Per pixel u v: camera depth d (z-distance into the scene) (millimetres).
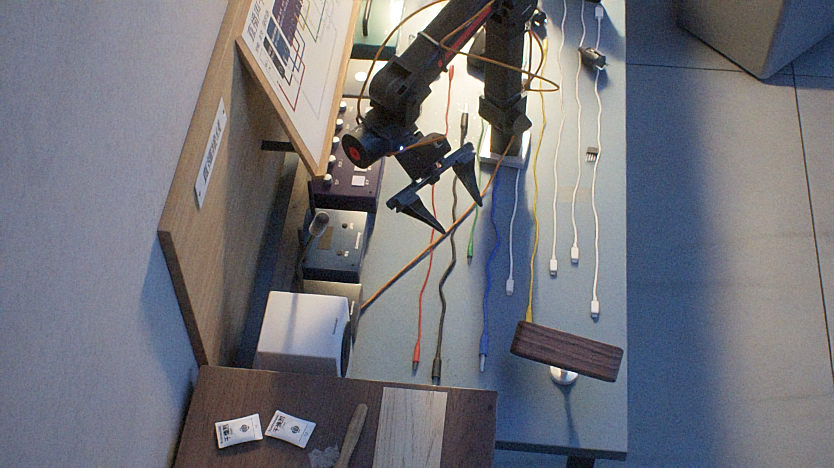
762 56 3315
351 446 1564
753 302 2904
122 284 1330
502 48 1888
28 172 1045
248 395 1623
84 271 1205
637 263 2982
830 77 3401
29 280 1066
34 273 1076
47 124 1080
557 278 1970
